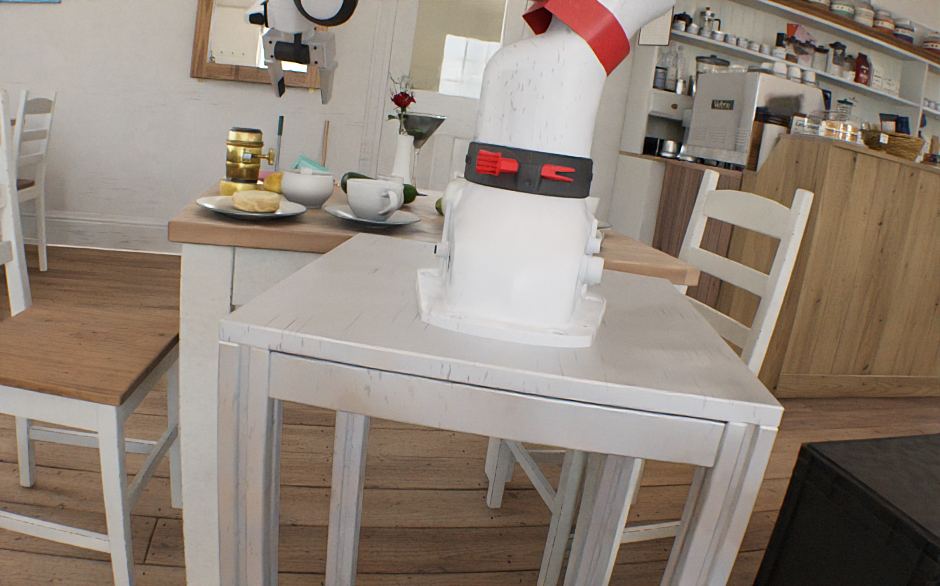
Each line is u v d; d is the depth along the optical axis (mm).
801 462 1231
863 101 4476
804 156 2623
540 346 513
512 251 532
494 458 1657
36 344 1110
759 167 2970
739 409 447
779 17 4166
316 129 3795
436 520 1589
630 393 452
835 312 2698
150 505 1445
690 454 460
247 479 499
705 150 3445
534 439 469
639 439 461
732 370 513
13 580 1094
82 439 1388
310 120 3774
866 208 2597
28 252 3381
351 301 563
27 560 1160
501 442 1623
